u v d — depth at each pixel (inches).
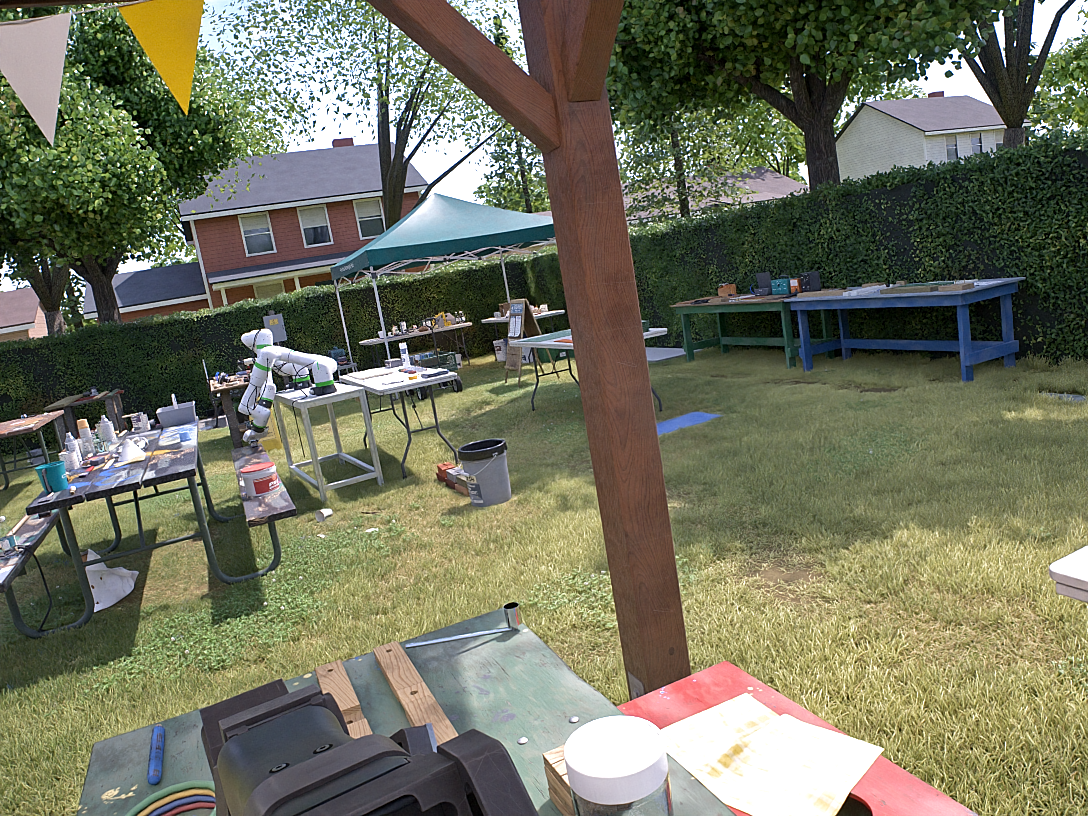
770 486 170.15
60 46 57.22
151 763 42.70
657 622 81.39
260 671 119.77
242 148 530.54
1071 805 65.43
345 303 527.34
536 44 72.62
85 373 467.52
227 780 13.54
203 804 38.91
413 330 528.11
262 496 164.22
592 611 122.25
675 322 416.51
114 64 456.99
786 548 135.21
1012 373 229.53
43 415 344.23
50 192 377.29
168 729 47.68
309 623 131.97
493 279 569.31
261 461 205.39
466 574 146.83
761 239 342.39
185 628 141.55
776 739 52.68
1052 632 94.36
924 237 266.82
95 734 105.43
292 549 179.30
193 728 47.35
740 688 59.77
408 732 20.20
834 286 307.84
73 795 94.02
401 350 269.82
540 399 327.31
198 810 38.94
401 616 131.67
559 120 71.93
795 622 104.48
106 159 397.99
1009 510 128.67
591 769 28.54
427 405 366.31
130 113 463.61
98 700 117.73
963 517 129.30
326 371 221.07
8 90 387.85
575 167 72.67
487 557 155.09
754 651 101.76
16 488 331.25
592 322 75.15
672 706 58.98
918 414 205.27
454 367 392.98
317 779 10.01
